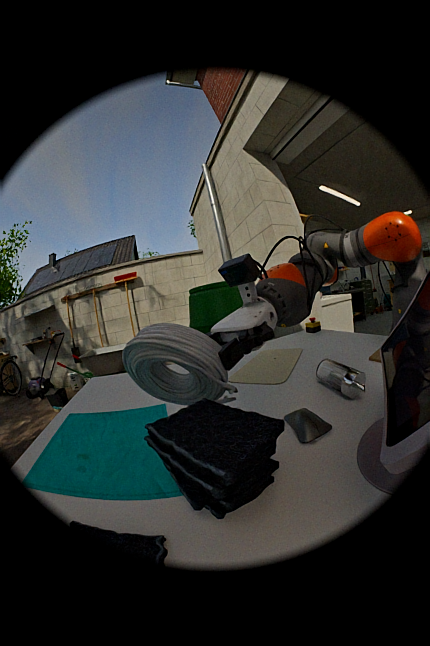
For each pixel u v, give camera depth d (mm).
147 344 256
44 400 1861
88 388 658
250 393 492
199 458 138
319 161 1378
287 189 1159
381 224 300
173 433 179
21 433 872
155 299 2936
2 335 2026
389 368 156
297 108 488
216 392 295
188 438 171
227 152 1298
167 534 95
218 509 132
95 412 447
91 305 2678
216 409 230
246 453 135
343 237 510
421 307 133
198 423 200
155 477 211
